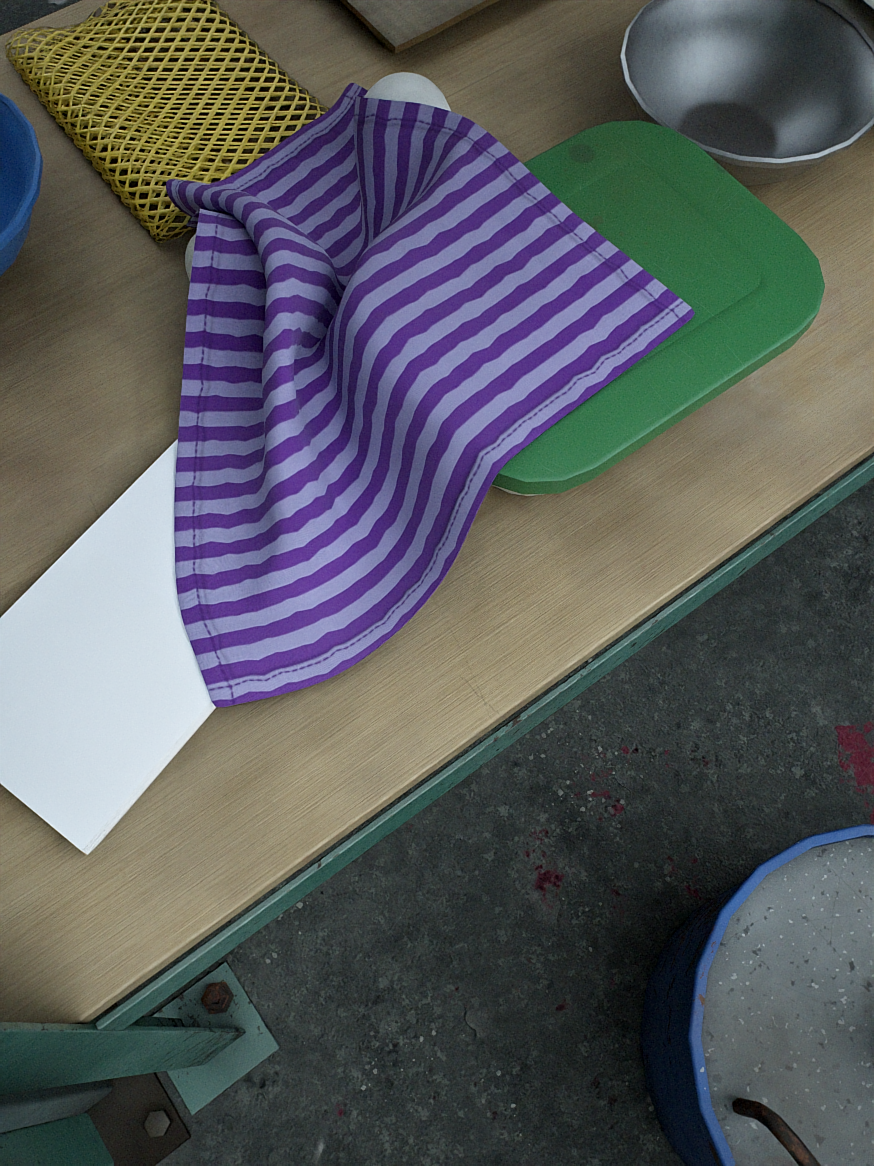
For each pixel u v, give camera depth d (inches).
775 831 27.44
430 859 26.97
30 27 20.47
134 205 18.43
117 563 15.27
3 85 19.79
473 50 20.44
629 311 14.93
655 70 19.05
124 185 18.66
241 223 16.14
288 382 14.71
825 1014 19.85
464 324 14.76
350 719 14.69
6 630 14.79
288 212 18.50
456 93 19.93
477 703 14.82
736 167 17.33
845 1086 19.33
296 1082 24.73
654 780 27.95
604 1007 25.56
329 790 14.26
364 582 15.31
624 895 26.68
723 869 27.00
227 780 14.29
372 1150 24.17
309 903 26.45
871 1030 19.74
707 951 20.11
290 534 14.76
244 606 14.96
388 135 16.87
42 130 19.32
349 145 19.03
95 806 13.77
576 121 19.68
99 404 16.82
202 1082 24.55
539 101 19.88
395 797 14.54
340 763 14.42
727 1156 18.66
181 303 17.70
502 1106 24.60
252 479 15.63
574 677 15.51
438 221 15.45
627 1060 25.07
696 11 18.98
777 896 20.85
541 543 15.91
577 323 14.82
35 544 15.74
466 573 15.68
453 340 14.60
